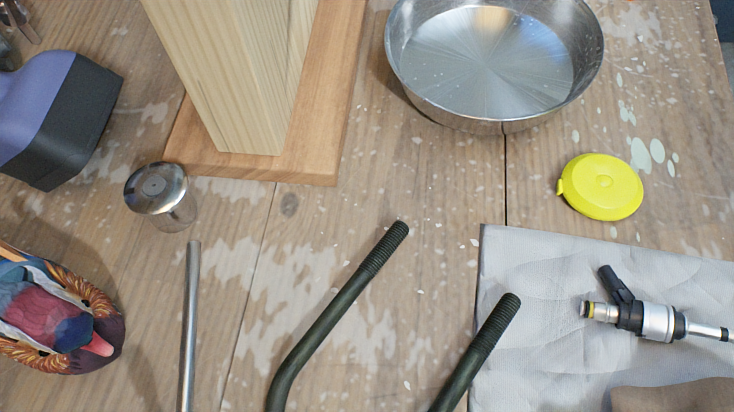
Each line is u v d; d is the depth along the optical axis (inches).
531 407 11.24
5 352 11.05
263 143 13.52
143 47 17.29
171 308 12.80
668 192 13.74
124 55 17.15
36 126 12.43
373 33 17.14
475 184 14.11
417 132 15.07
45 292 10.53
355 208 13.92
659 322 11.20
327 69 15.49
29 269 11.34
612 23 16.83
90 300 11.46
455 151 14.68
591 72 13.86
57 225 14.10
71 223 14.11
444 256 13.11
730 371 11.43
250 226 13.81
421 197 13.99
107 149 15.29
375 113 15.49
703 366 11.49
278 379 11.40
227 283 13.04
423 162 14.55
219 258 13.39
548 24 16.16
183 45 10.78
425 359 11.90
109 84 14.08
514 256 12.92
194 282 12.81
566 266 12.72
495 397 11.38
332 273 13.03
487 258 12.95
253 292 12.88
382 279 12.89
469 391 11.49
